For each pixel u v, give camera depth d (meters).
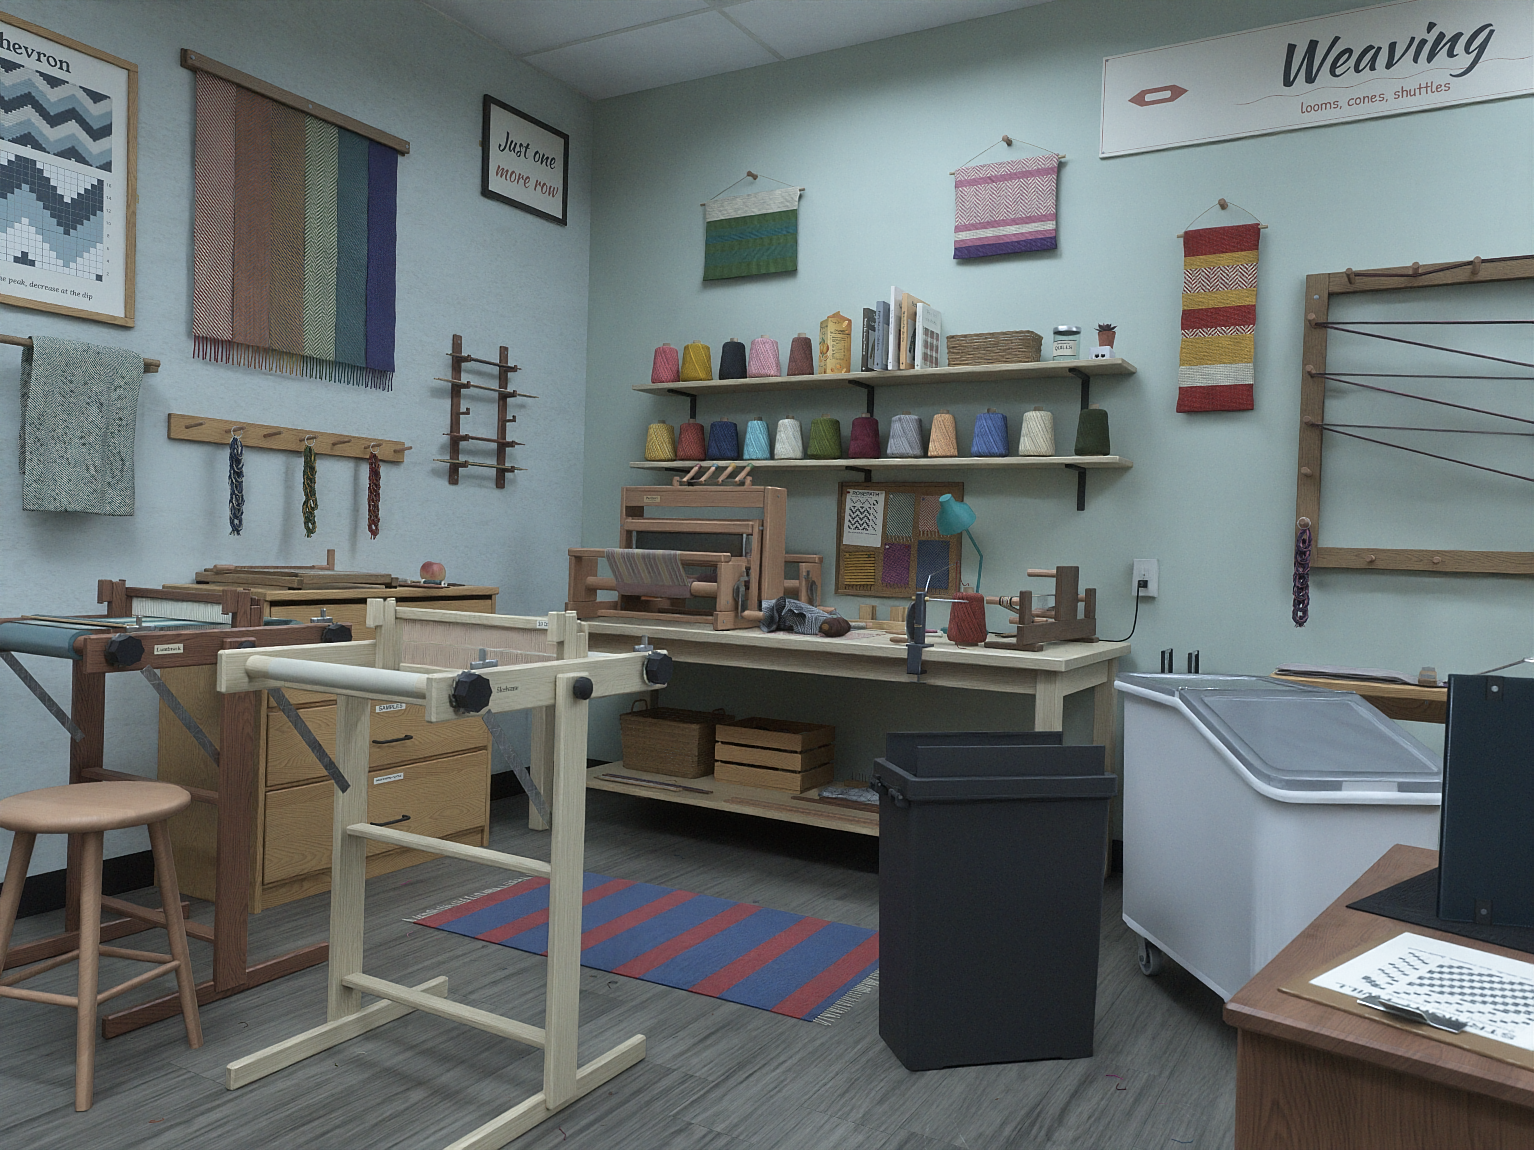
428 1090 2.097
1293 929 2.204
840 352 4.036
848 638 3.449
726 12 3.956
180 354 3.270
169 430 3.236
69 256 2.994
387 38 3.861
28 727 2.957
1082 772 2.302
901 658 3.240
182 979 2.226
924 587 4.016
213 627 2.622
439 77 4.062
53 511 2.885
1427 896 1.566
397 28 3.896
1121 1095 2.165
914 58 4.061
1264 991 1.204
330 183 3.663
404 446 3.954
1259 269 3.491
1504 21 3.174
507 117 4.345
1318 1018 1.139
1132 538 3.677
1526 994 1.212
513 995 2.541
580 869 2.035
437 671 2.256
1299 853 2.201
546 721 3.977
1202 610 3.570
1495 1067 1.044
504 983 2.607
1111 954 2.928
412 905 3.137
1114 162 3.709
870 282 4.145
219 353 3.372
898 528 4.068
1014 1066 2.270
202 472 3.339
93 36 3.040
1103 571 3.723
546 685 1.975
